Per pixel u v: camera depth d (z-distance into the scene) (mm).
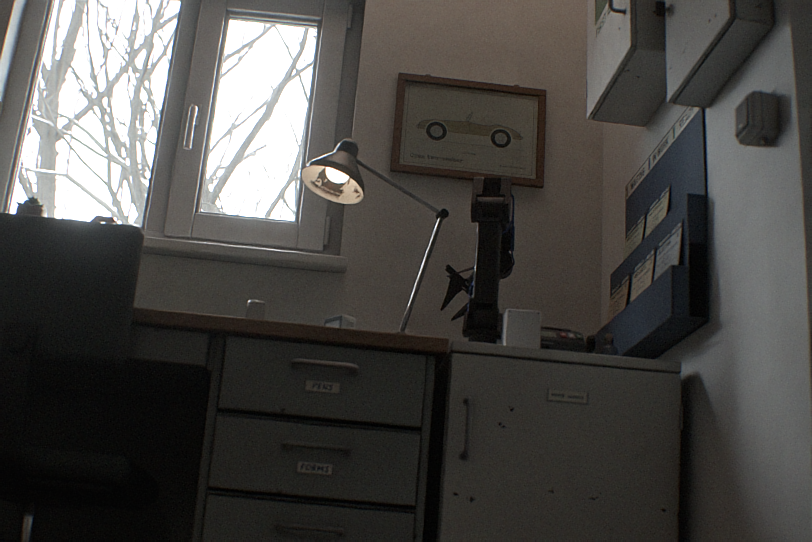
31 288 1903
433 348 2014
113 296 1909
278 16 3106
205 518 1903
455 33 3020
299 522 1915
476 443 1983
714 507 1871
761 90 1846
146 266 2738
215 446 1943
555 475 1977
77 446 2528
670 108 2371
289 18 3106
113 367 1884
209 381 2230
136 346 1985
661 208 2329
